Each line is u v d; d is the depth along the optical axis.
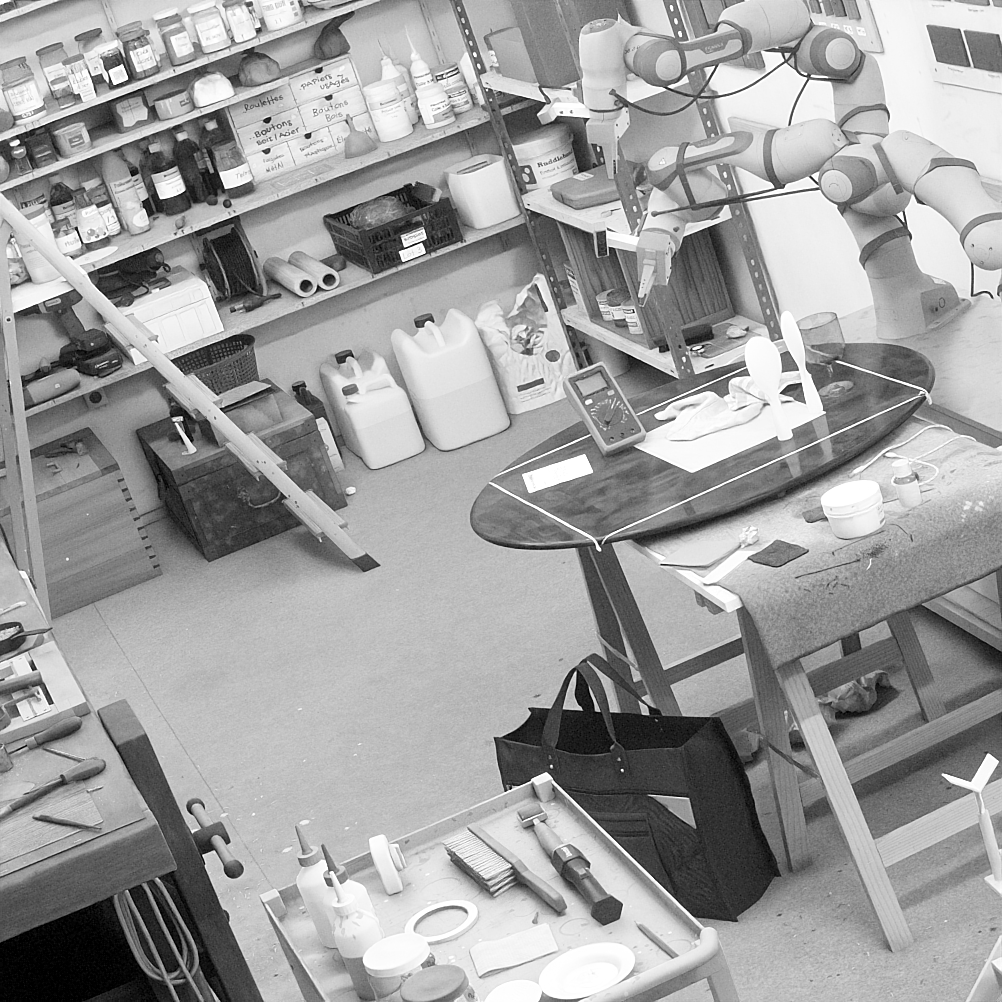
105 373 7.370
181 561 7.527
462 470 7.513
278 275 7.668
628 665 5.262
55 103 7.306
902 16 5.369
